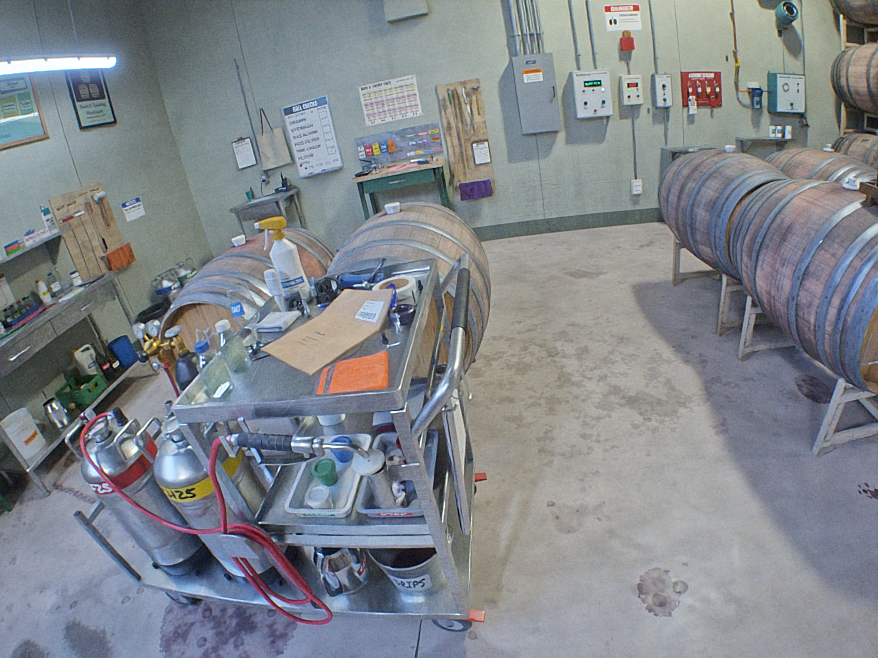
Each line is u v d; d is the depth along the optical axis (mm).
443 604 1075
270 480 1613
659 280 3002
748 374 1921
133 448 1078
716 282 2826
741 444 1564
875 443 1336
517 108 3766
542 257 3774
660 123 3689
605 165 3960
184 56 3583
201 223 4529
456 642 1142
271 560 978
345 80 3720
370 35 3494
